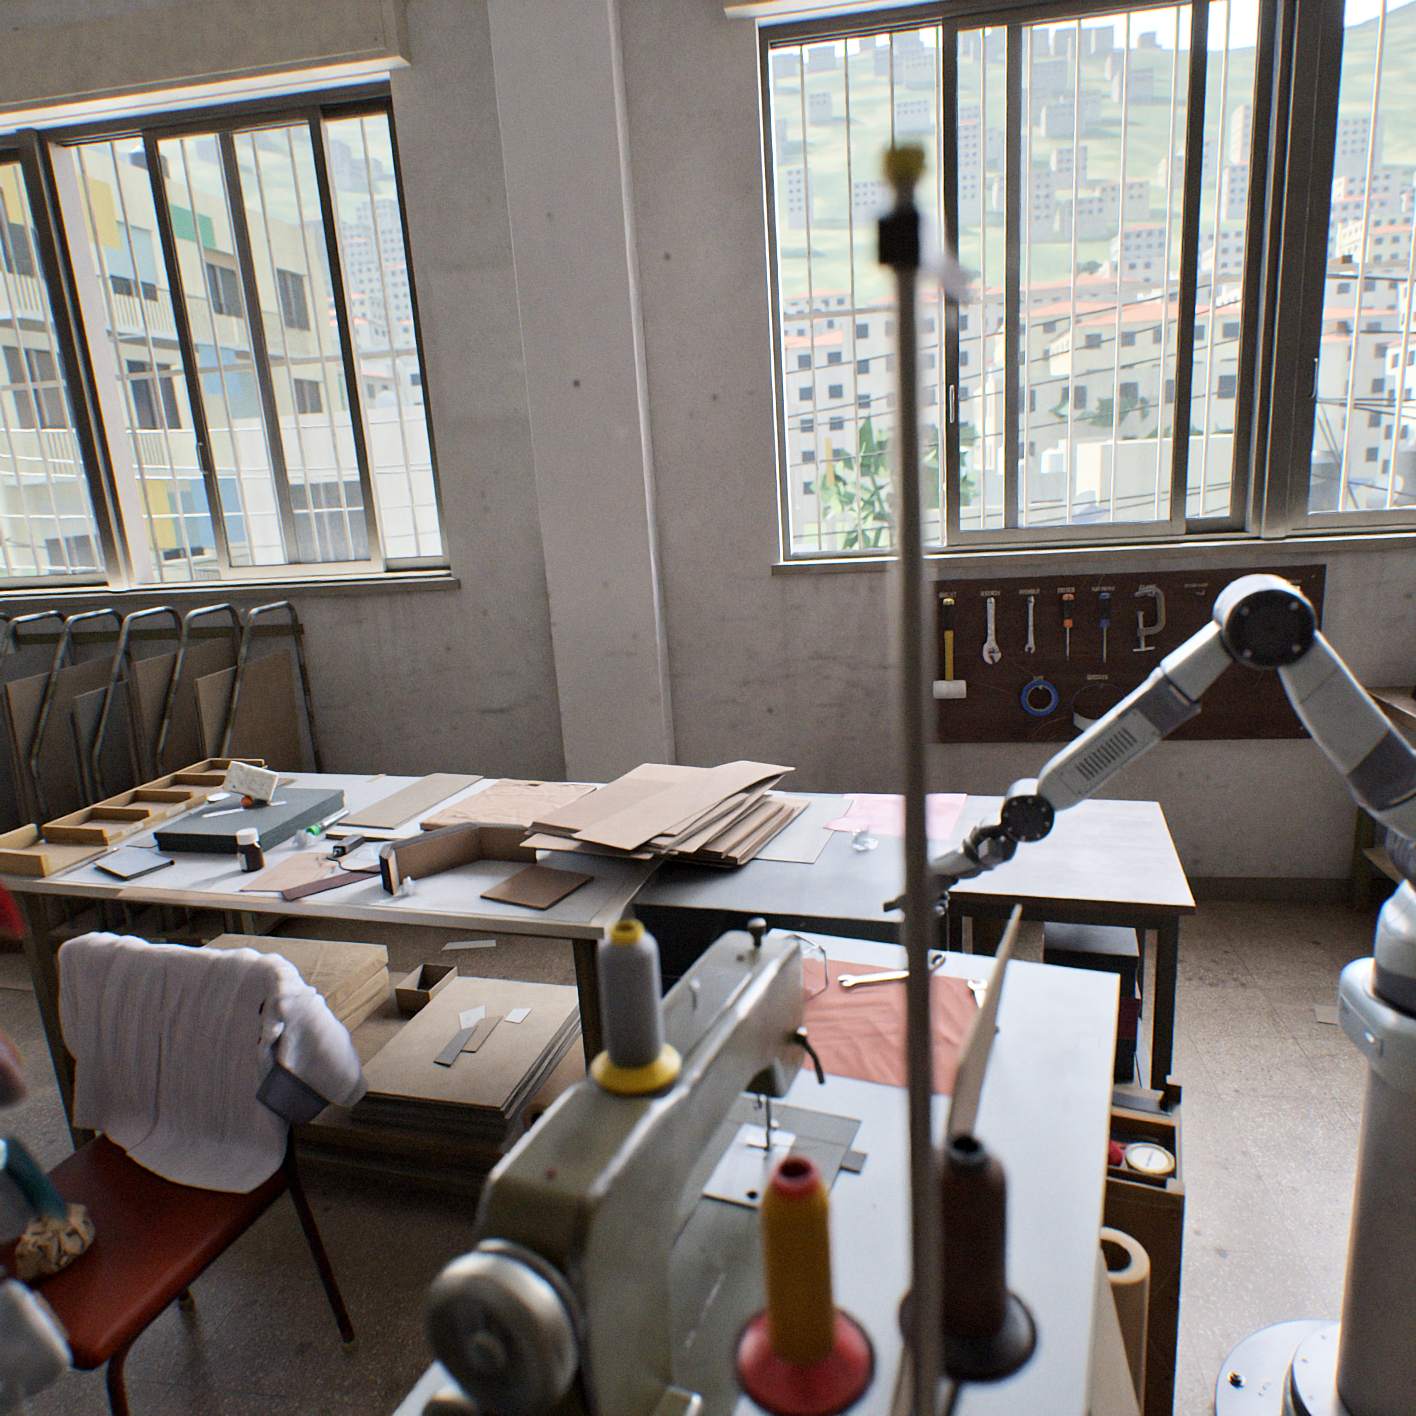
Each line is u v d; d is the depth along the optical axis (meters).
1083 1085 1.221
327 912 1.892
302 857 2.125
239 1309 1.939
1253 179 2.917
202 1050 1.663
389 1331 1.866
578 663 3.373
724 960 1.057
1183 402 3.059
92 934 1.748
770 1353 0.567
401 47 3.063
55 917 3.499
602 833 1.869
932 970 0.459
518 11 2.915
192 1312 1.939
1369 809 1.248
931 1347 0.506
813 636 3.358
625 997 0.809
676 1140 0.821
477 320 3.290
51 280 3.537
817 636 3.356
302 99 3.271
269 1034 1.580
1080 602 3.158
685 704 3.492
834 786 3.474
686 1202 1.071
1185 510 3.132
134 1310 1.385
